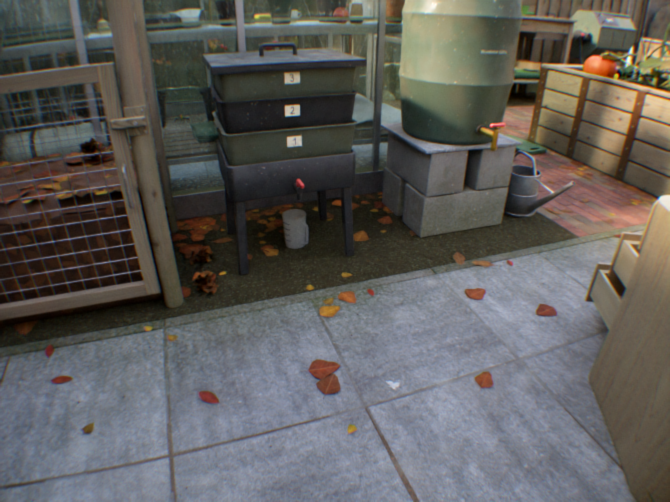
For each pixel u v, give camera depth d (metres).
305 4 3.870
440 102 1.696
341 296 1.553
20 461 0.945
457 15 1.514
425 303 1.525
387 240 1.920
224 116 1.392
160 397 1.150
